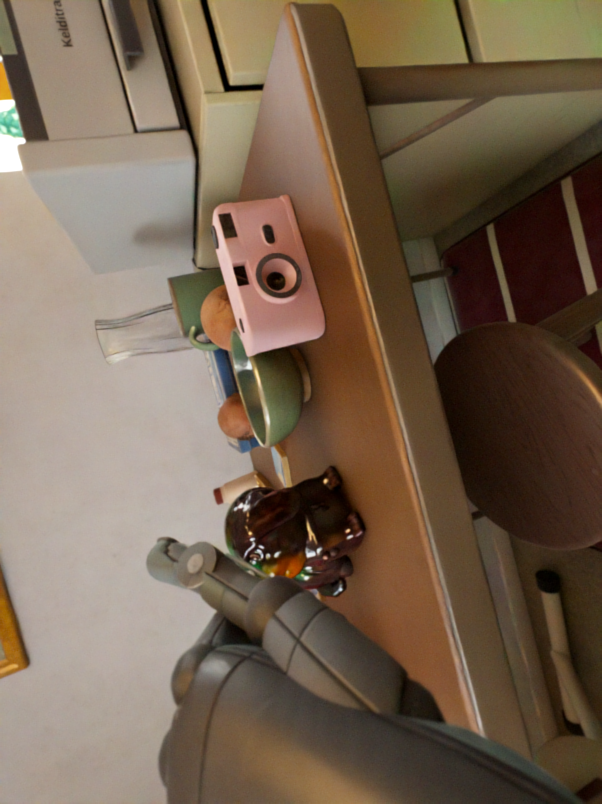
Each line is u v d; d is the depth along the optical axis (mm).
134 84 489
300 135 246
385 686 111
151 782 911
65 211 545
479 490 558
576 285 794
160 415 950
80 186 499
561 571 1030
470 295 1071
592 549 926
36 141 461
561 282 821
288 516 307
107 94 484
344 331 259
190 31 411
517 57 497
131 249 720
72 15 477
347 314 249
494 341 460
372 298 223
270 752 102
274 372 314
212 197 602
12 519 862
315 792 94
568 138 724
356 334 244
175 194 575
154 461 942
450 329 1160
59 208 535
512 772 90
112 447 920
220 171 538
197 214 676
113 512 914
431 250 1154
